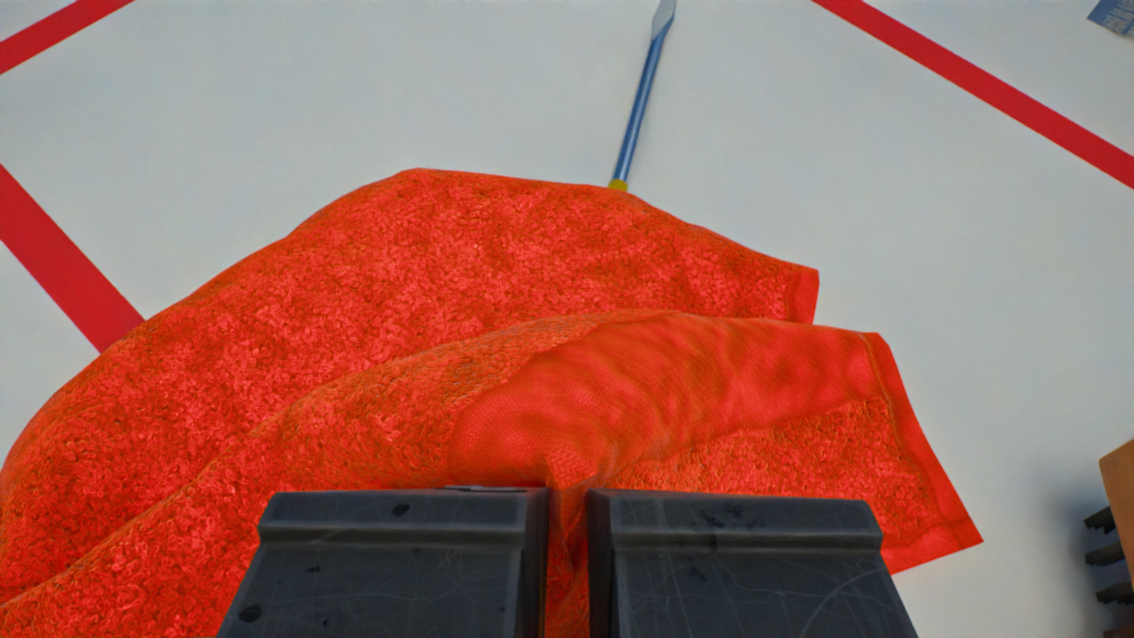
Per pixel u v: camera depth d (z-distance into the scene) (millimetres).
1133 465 197
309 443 180
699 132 305
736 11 341
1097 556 225
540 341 188
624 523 76
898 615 69
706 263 250
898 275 277
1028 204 296
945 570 228
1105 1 356
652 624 68
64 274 261
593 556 127
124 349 216
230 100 302
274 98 304
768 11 342
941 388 257
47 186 279
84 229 271
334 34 322
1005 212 294
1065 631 221
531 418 163
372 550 76
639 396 182
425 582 72
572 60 321
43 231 269
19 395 240
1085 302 276
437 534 76
